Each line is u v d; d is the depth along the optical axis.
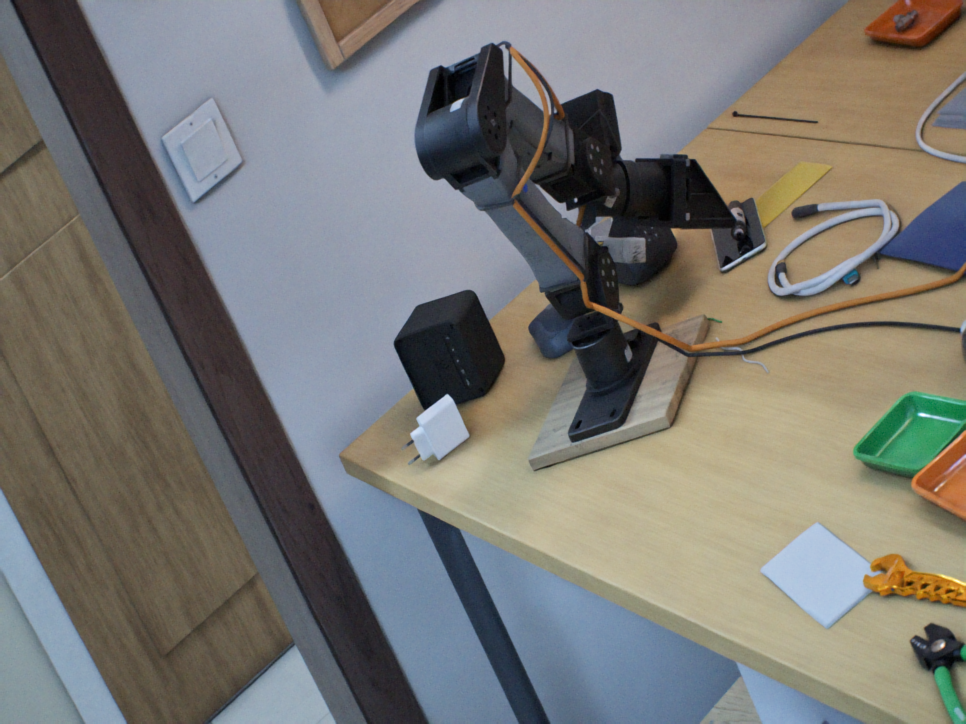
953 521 2.014
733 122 3.085
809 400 2.341
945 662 1.835
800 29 3.228
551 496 2.481
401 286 2.950
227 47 2.792
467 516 2.555
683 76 3.135
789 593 2.062
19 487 4.056
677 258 2.817
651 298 2.762
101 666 4.172
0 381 4.017
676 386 2.495
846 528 2.103
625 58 3.084
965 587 1.911
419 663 3.023
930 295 2.381
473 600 2.931
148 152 2.747
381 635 2.980
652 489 2.370
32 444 4.060
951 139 2.664
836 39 3.129
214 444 2.911
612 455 2.482
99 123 2.711
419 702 3.029
